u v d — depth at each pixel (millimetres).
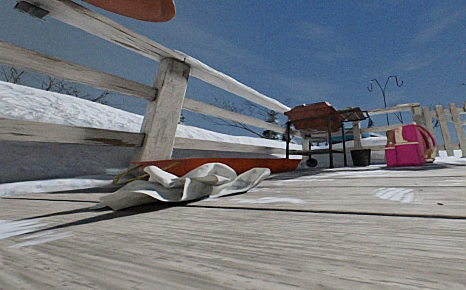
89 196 319
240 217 139
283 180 446
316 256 75
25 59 466
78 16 557
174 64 790
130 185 233
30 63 472
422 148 960
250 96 1261
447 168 608
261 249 84
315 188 279
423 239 86
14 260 85
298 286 57
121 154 671
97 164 604
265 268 68
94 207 199
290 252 80
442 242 82
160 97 723
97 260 81
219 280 62
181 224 128
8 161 466
